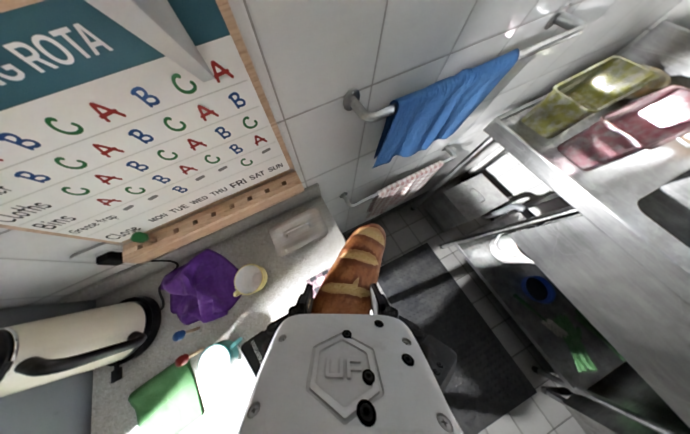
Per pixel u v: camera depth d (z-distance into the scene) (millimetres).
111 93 169
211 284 484
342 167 504
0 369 255
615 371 904
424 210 1479
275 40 199
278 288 476
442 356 104
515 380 1039
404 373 77
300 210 559
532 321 981
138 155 226
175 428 377
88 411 412
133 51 153
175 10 145
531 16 336
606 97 630
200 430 379
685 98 512
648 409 735
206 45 170
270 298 468
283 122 293
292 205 540
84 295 453
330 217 544
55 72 145
